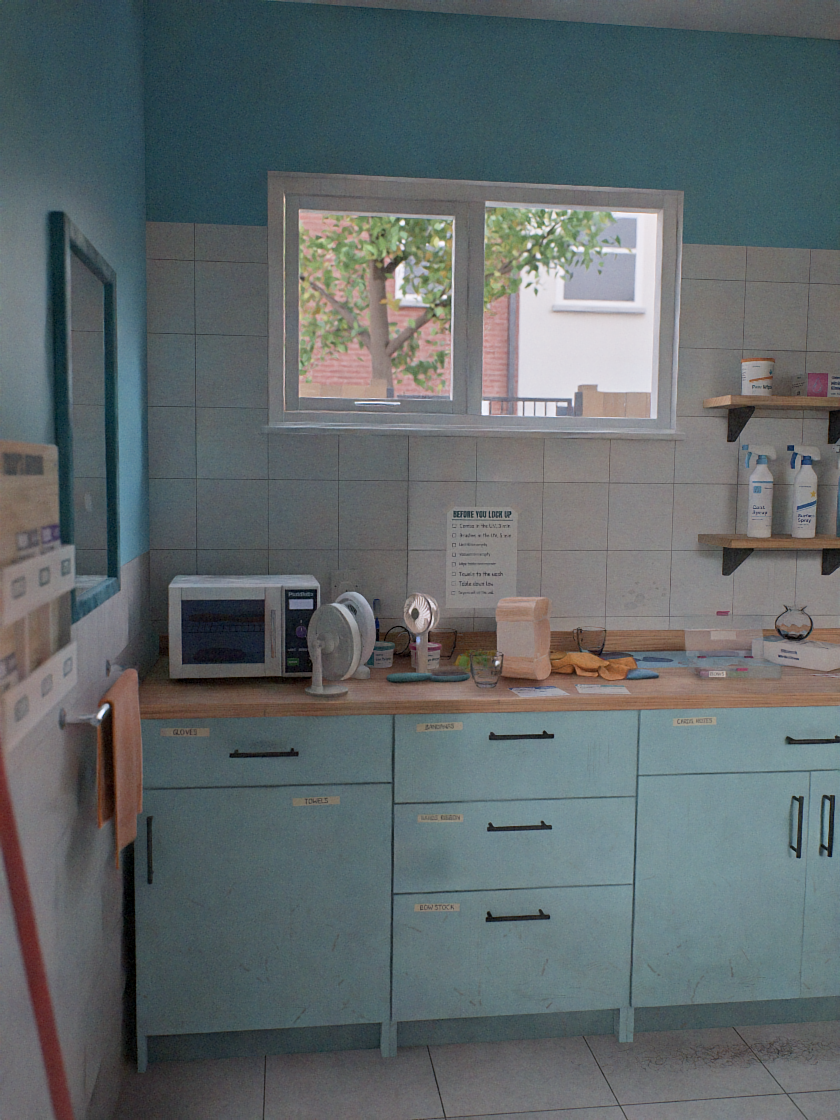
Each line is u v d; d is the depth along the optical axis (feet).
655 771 7.988
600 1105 7.411
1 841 3.783
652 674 8.436
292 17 8.942
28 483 4.688
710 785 8.058
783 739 8.102
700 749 8.019
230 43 8.896
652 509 9.766
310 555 9.388
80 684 6.076
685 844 8.076
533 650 8.141
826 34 9.463
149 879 7.418
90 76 6.391
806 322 9.793
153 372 9.063
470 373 9.556
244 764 7.568
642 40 9.350
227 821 7.591
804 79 9.576
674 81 9.421
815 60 9.573
